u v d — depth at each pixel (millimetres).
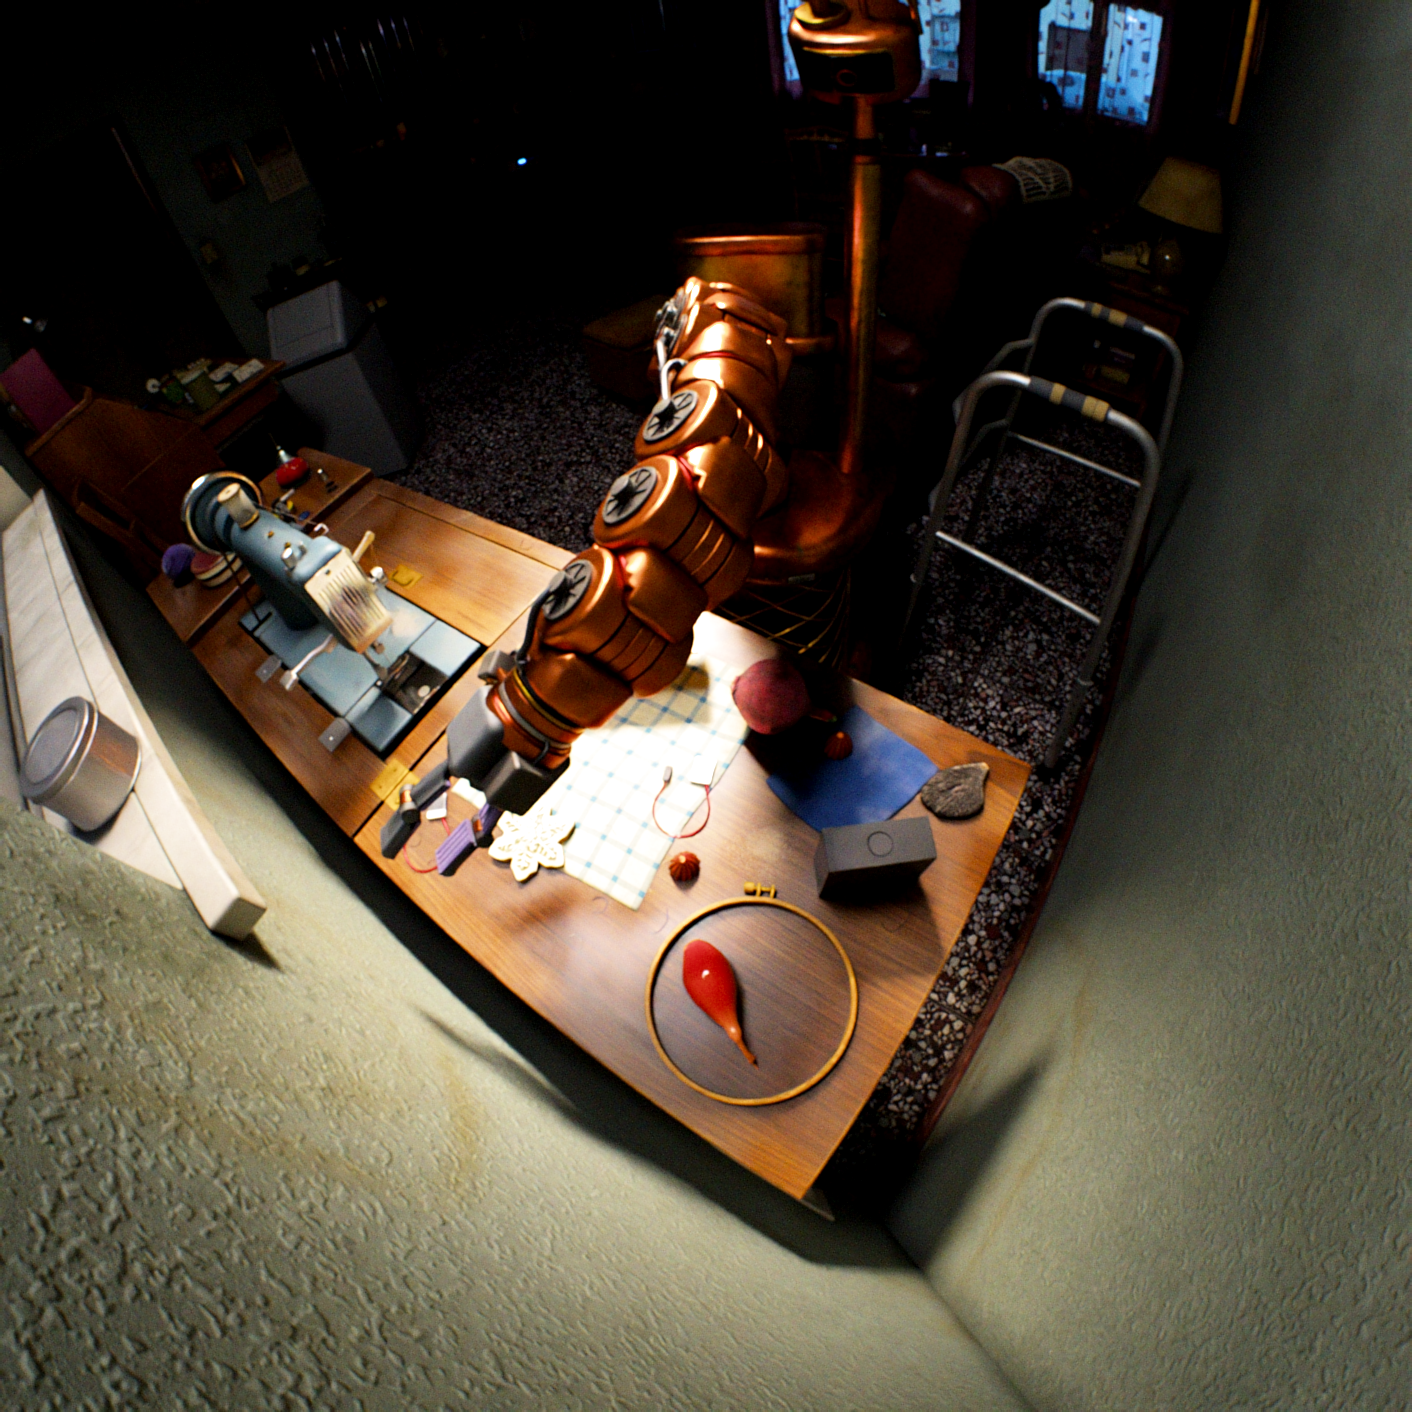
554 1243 229
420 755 654
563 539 1964
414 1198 194
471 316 3402
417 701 686
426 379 2927
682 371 395
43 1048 107
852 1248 524
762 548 945
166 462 1417
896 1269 513
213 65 1659
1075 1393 211
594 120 3381
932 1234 610
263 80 1921
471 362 2940
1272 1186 202
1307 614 473
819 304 849
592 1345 161
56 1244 62
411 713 681
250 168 2221
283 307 1796
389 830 407
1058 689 1410
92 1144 96
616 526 352
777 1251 396
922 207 1025
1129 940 626
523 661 371
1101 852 902
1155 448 683
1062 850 1133
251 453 2915
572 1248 234
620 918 528
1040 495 1799
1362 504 387
